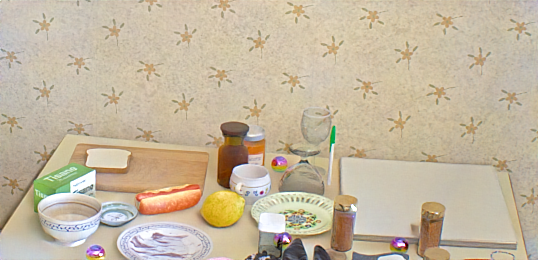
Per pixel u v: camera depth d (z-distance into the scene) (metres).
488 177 2.611
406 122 2.738
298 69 2.754
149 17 2.790
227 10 2.748
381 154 2.773
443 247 2.322
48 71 2.880
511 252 2.295
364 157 2.783
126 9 2.796
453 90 2.694
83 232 2.281
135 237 2.328
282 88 2.775
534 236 2.755
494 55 2.651
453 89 2.693
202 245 2.297
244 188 2.486
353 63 2.724
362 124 2.761
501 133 2.700
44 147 2.941
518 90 2.663
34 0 2.835
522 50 2.635
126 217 2.426
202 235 2.336
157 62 2.818
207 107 2.825
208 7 2.755
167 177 2.601
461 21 2.645
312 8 2.706
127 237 2.322
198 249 2.285
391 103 2.733
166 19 2.783
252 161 2.644
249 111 2.807
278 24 2.733
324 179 2.644
